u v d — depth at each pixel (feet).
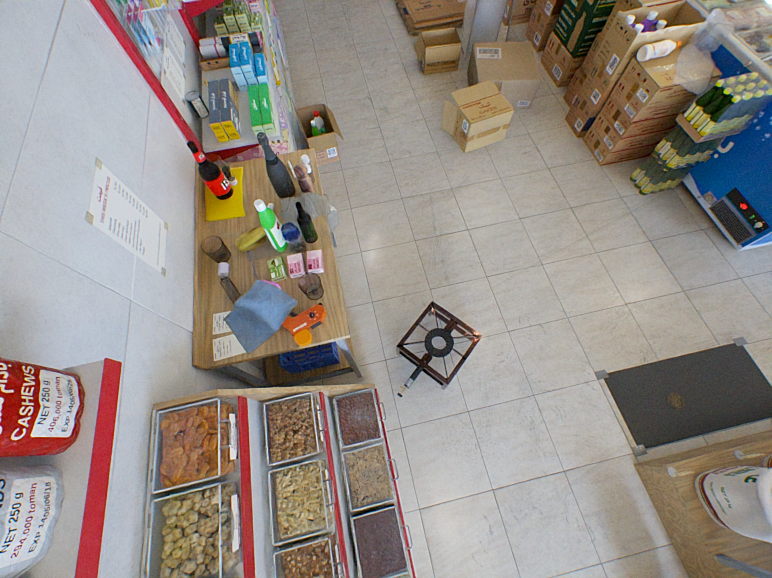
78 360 2.407
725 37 6.785
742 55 6.575
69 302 2.438
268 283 4.142
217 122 5.041
